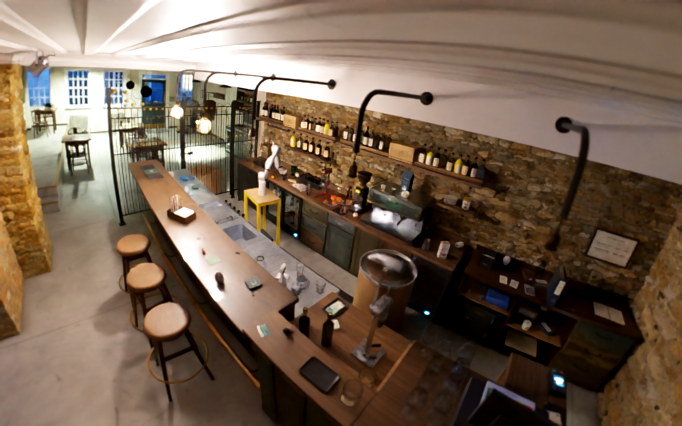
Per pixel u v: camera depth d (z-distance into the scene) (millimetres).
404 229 2991
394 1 334
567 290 2141
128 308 2116
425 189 3243
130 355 1659
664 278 1521
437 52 640
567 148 1177
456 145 2964
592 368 1679
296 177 4411
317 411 1060
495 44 511
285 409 1266
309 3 409
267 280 1737
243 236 2837
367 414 898
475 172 2704
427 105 1633
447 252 2613
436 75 1300
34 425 823
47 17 511
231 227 2709
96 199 3855
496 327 2580
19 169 1793
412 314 2848
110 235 3099
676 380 918
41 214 2274
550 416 829
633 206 1895
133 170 3027
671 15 157
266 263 2236
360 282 2352
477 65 847
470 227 2928
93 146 6303
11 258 1674
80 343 1556
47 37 929
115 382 1388
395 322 2321
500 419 627
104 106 7593
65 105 6512
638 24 185
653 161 922
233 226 2729
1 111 1579
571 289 2153
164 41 1001
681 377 886
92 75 7041
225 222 2754
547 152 2376
